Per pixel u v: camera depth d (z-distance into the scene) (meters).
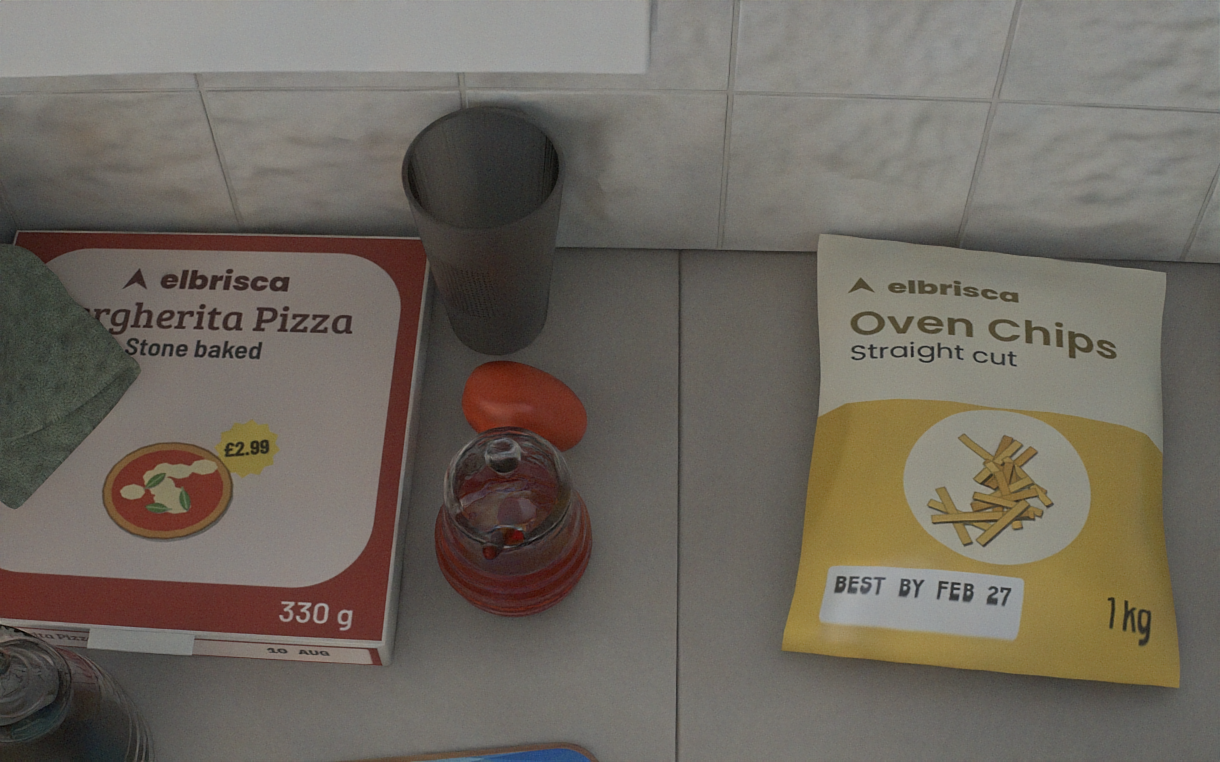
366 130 1.002
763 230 1.077
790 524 0.997
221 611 0.931
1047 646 0.923
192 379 1.010
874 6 0.907
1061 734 0.926
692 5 0.911
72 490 0.970
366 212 1.069
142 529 0.957
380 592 0.938
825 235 1.075
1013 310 1.013
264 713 0.933
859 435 0.972
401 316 1.034
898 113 0.980
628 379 1.049
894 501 0.947
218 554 0.949
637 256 1.097
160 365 1.016
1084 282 1.046
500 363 0.999
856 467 0.962
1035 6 0.902
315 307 1.038
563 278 1.088
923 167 1.021
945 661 0.923
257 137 1.008
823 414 1.002
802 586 0.944
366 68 0.498
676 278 1.088
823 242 1.072
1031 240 1.078
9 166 1.032
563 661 0.951
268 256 1.058
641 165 1.026
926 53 0.937
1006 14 0.908
